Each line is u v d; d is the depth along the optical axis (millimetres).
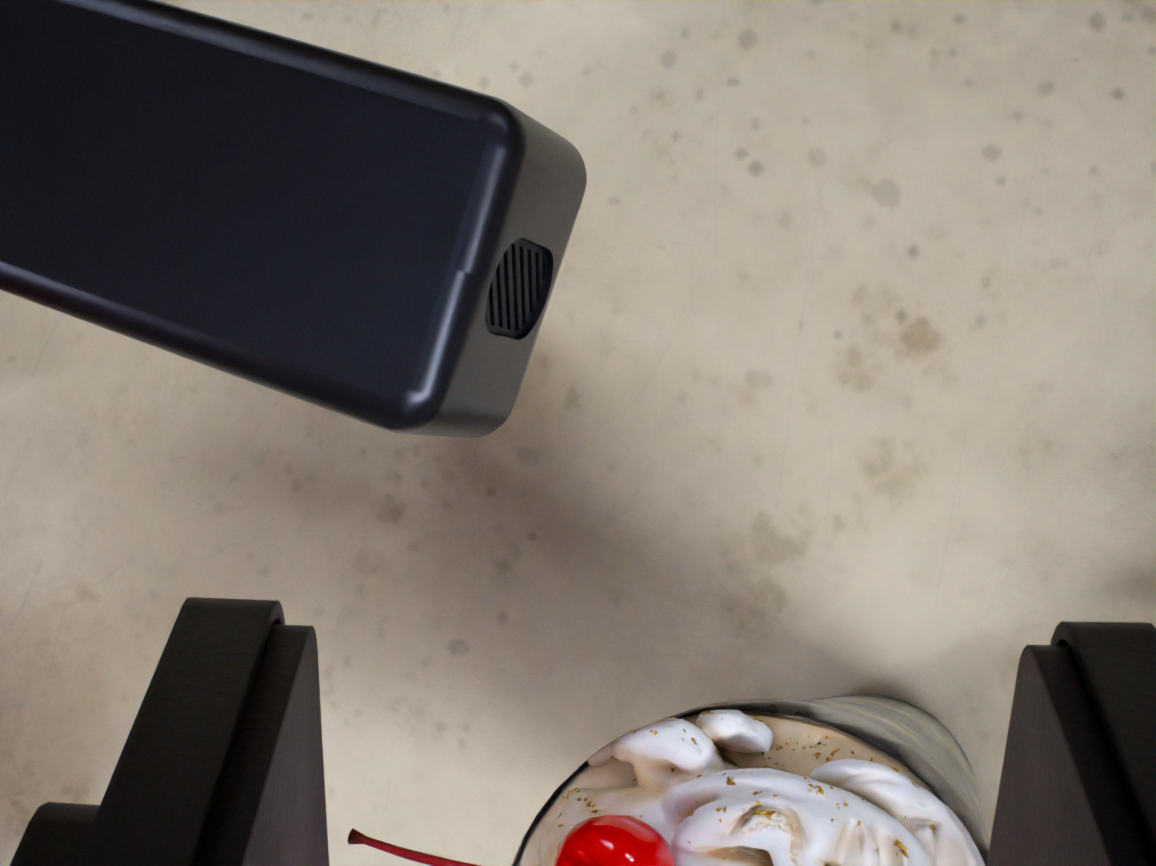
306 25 535
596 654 508
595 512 509
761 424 498
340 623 528
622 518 507
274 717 95
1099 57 475
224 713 93
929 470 485
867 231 491
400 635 523
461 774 518
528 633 513
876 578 488
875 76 491
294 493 533
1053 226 478
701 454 502
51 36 310
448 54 523
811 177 495
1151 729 93
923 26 488
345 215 295
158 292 303
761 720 319
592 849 296
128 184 305
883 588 488
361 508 527
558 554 512
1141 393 471
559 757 510
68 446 553
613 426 508
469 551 518
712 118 503
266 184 298
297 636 103
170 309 302
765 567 496
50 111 310
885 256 490
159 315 303
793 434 495
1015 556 479
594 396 510
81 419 552
